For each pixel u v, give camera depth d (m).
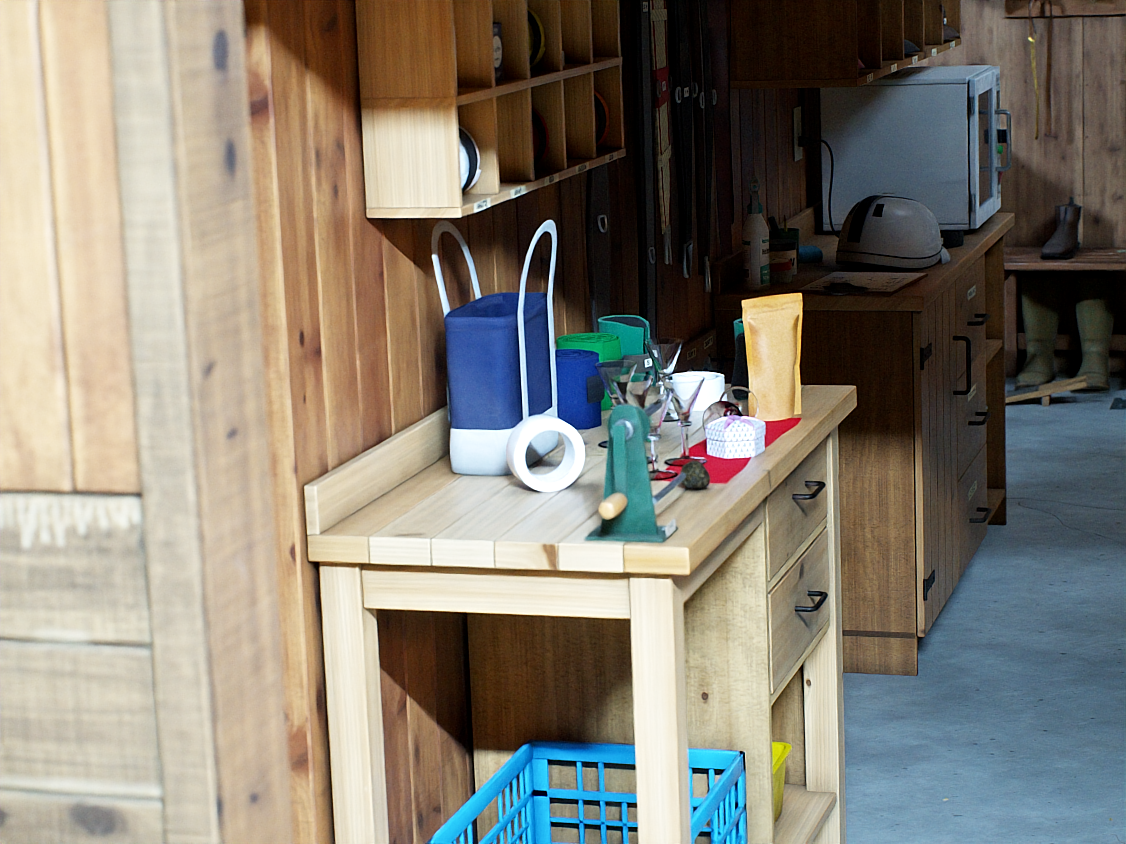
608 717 4.310
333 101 3.790
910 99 6.742
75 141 2.252
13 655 2.365
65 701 2.359
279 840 2.448
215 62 2.283
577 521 3.731
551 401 4.201
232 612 2.338
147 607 2.318
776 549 4.251
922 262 6.188
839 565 4.708
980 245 6.602
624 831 4.312
